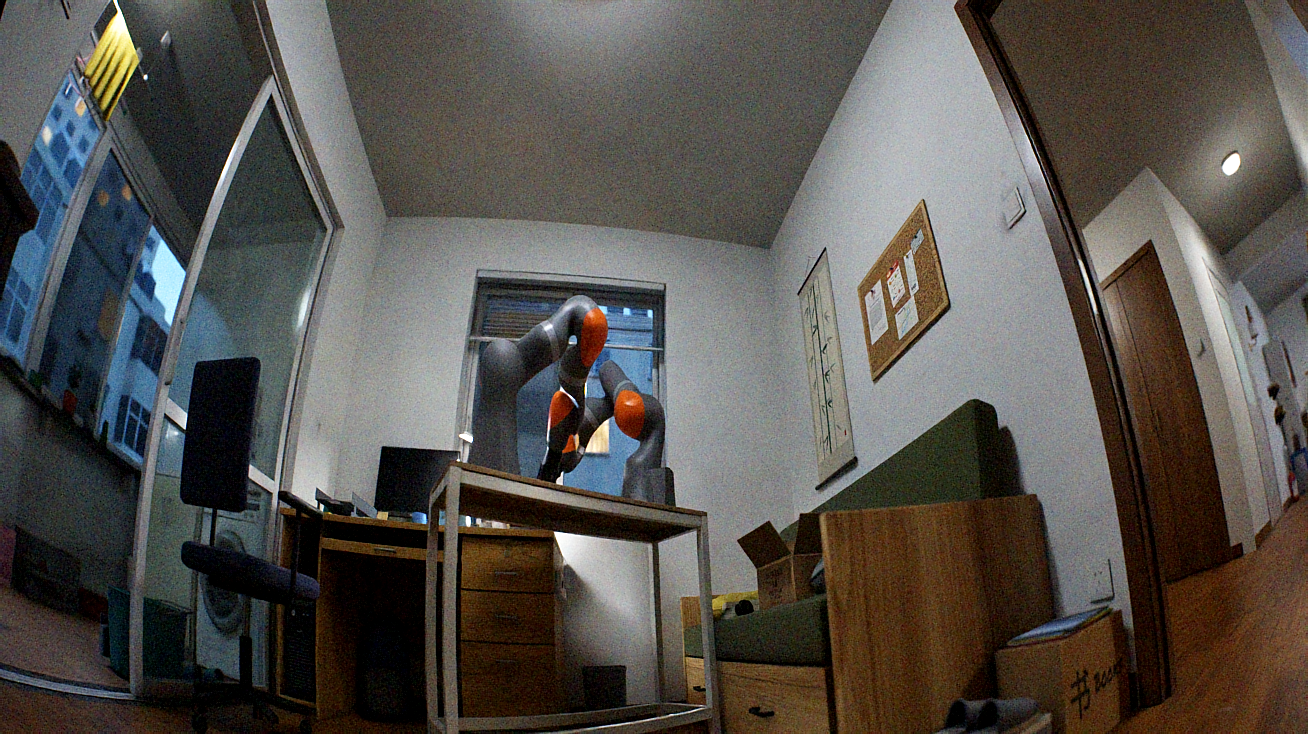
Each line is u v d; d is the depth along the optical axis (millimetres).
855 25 2203
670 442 2980
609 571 2618
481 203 2813
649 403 2068
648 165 2870
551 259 3034
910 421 2009
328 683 1400
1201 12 1706
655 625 2085
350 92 1795
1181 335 2732
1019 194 1406
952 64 1694
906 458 1757
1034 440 1366
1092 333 1144
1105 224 3421
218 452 789
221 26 983
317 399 1870
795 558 1553
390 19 1593
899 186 2091
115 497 933
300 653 1321
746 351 3370
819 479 2800
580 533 1910
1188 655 1052
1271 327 5167
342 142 1845
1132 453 1039
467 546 1772
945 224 1792
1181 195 3168
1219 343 2608
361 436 2228
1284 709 429
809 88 2533
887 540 1087
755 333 3441
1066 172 3092
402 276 2586
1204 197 3142
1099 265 3515
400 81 1896
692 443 3031
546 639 1795
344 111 1796
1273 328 5124
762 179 3102
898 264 2077
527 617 1791
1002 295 1507
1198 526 2538
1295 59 1098
